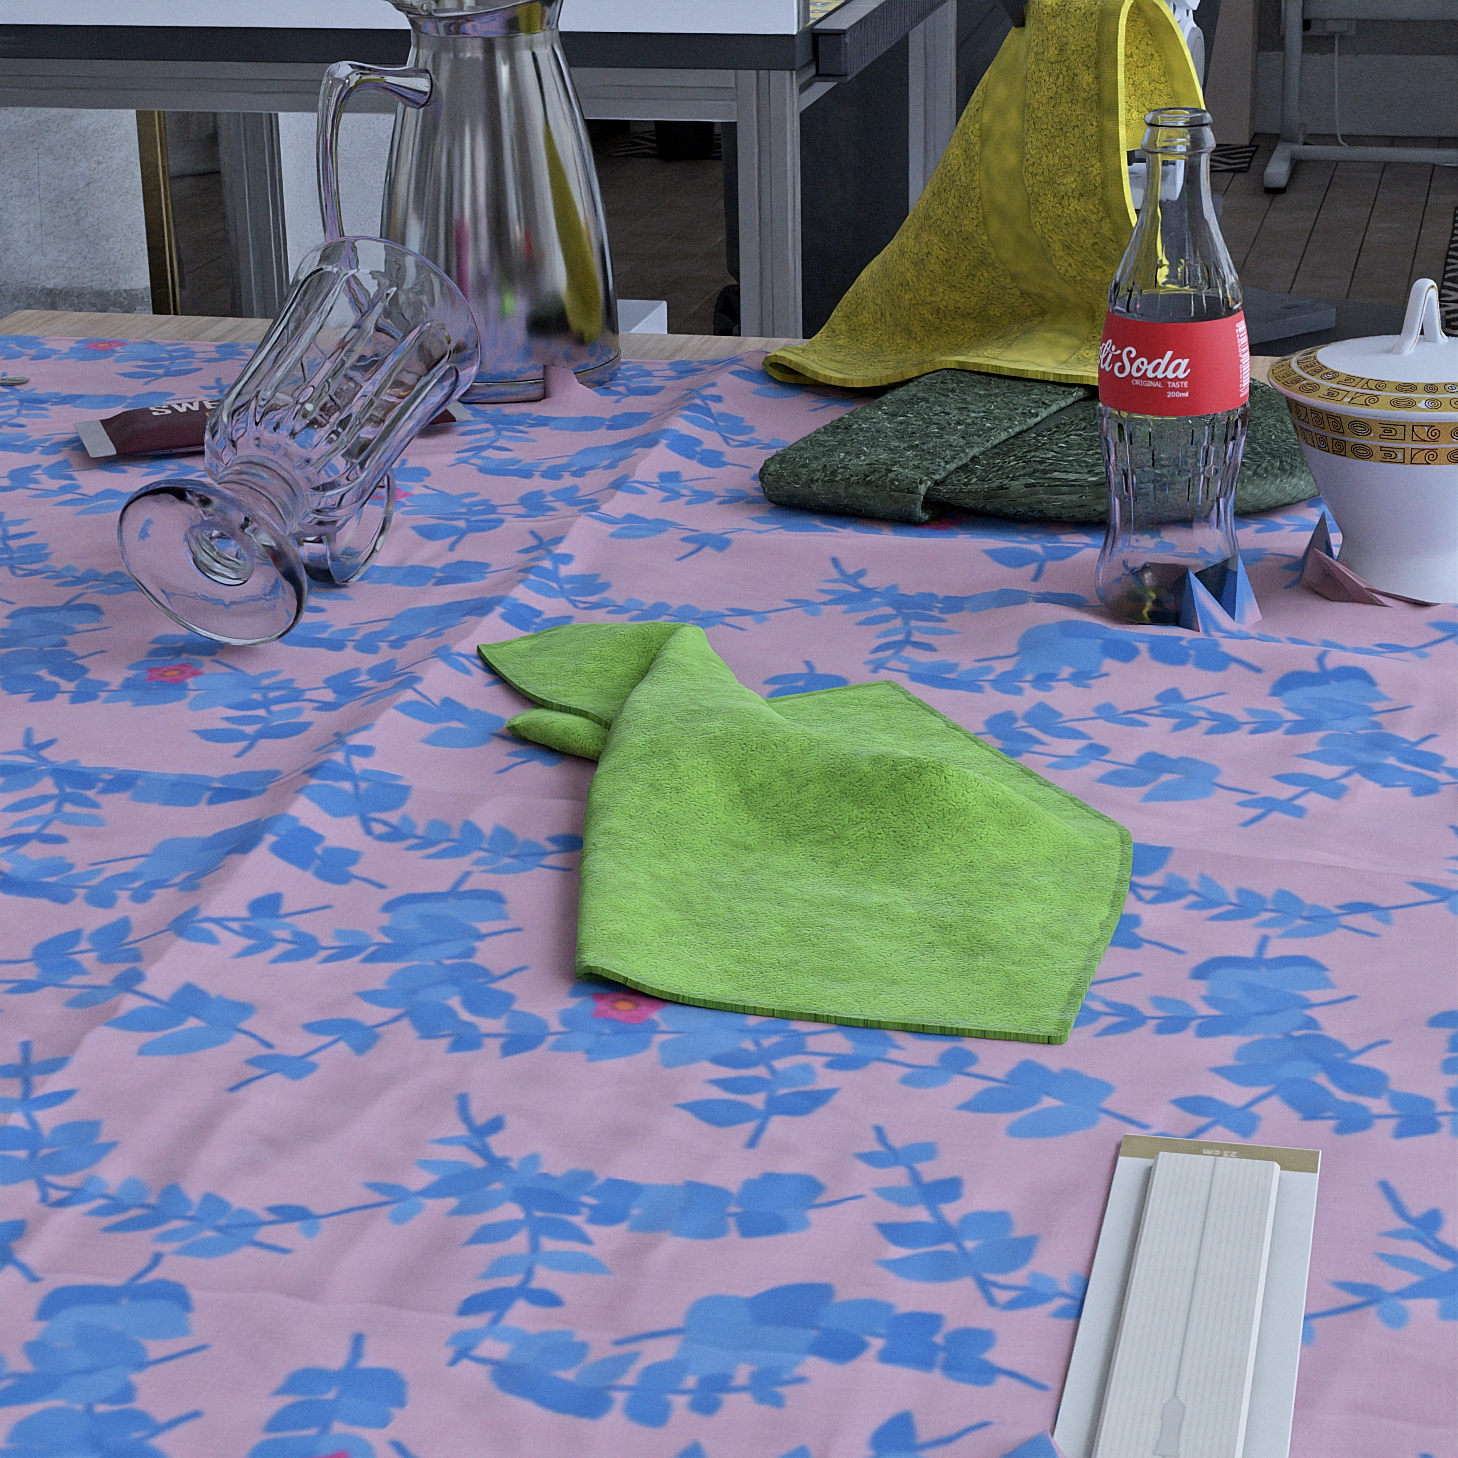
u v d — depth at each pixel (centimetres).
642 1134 76.2
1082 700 104.1
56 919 89.0
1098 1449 62.3
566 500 127.3
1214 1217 70.8
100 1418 65.0
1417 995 82.6
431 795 95.8
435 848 93.3
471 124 138.9
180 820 95.8
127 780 98.2
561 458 133.2
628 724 96.3
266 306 365.7
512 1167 74.8
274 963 85.9
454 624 111.5
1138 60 133.0
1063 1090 77.9
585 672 105.7
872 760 91.7
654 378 145.7
